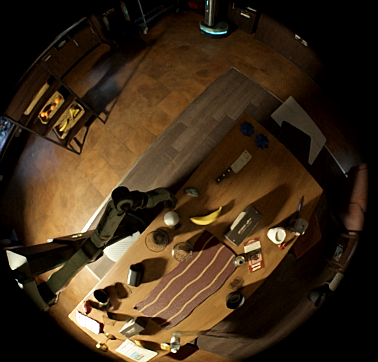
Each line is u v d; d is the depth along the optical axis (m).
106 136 2.036
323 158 1.787
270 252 0.872
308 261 1.630
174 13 2.289
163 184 1.904
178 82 2.066
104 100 2.121
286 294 1.594
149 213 1.875
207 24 1.900
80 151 2.044
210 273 0.884
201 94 2.015
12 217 2.045
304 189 0.901
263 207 0.912
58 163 2.057
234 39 2.147
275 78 1.990
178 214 0.944
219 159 0.966
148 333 0.844
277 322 1.523
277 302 1.590
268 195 0.918
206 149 1.919
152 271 0.911
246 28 2.018
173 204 0.770
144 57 2.187
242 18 1.828
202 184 0.955
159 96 2.054
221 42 2.145
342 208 1.393
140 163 1.954
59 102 1.280
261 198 0.920
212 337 1.586
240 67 2.046
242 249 0.891
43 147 2.130
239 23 1.994
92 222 1.910
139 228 1.627
